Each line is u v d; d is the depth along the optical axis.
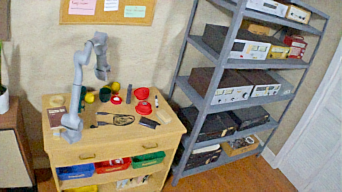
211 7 1.675
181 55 1.754
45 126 1.204
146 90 1.663
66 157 1.178
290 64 1.767
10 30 1.101
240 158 2.354
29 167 1.324
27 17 1.119
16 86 1.313
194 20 1.679
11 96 1.259
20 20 1.104
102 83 1.636
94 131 1.286
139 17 1.461
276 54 1.701
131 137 1.323
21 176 1.273
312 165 2.066
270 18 1.344
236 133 2.050
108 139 1.264
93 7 1.277
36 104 1.464
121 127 1.373
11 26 1.092
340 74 1.770
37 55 1.283
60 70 1.422
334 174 1.807
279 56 1.738
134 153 1.415
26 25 1.142
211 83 1.469
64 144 1.141
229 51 1.342
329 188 1.847
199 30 1.753
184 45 1.708
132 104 1.589
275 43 1.713
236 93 1.688
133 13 1.422
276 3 1.345
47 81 1.416
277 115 2.447
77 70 1.074
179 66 1.846
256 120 2.129
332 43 1.777
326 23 1.740
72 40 1.349
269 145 2.557
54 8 1.177
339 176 1.748
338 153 1.788
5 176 1.203
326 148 1.924
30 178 1.346
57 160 1.159
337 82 1.813
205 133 1.790
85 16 1.291
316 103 1.980
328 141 1.911
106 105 1.511
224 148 2.352
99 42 1.214
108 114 1.441
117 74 1.652
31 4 1.089
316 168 2.020
